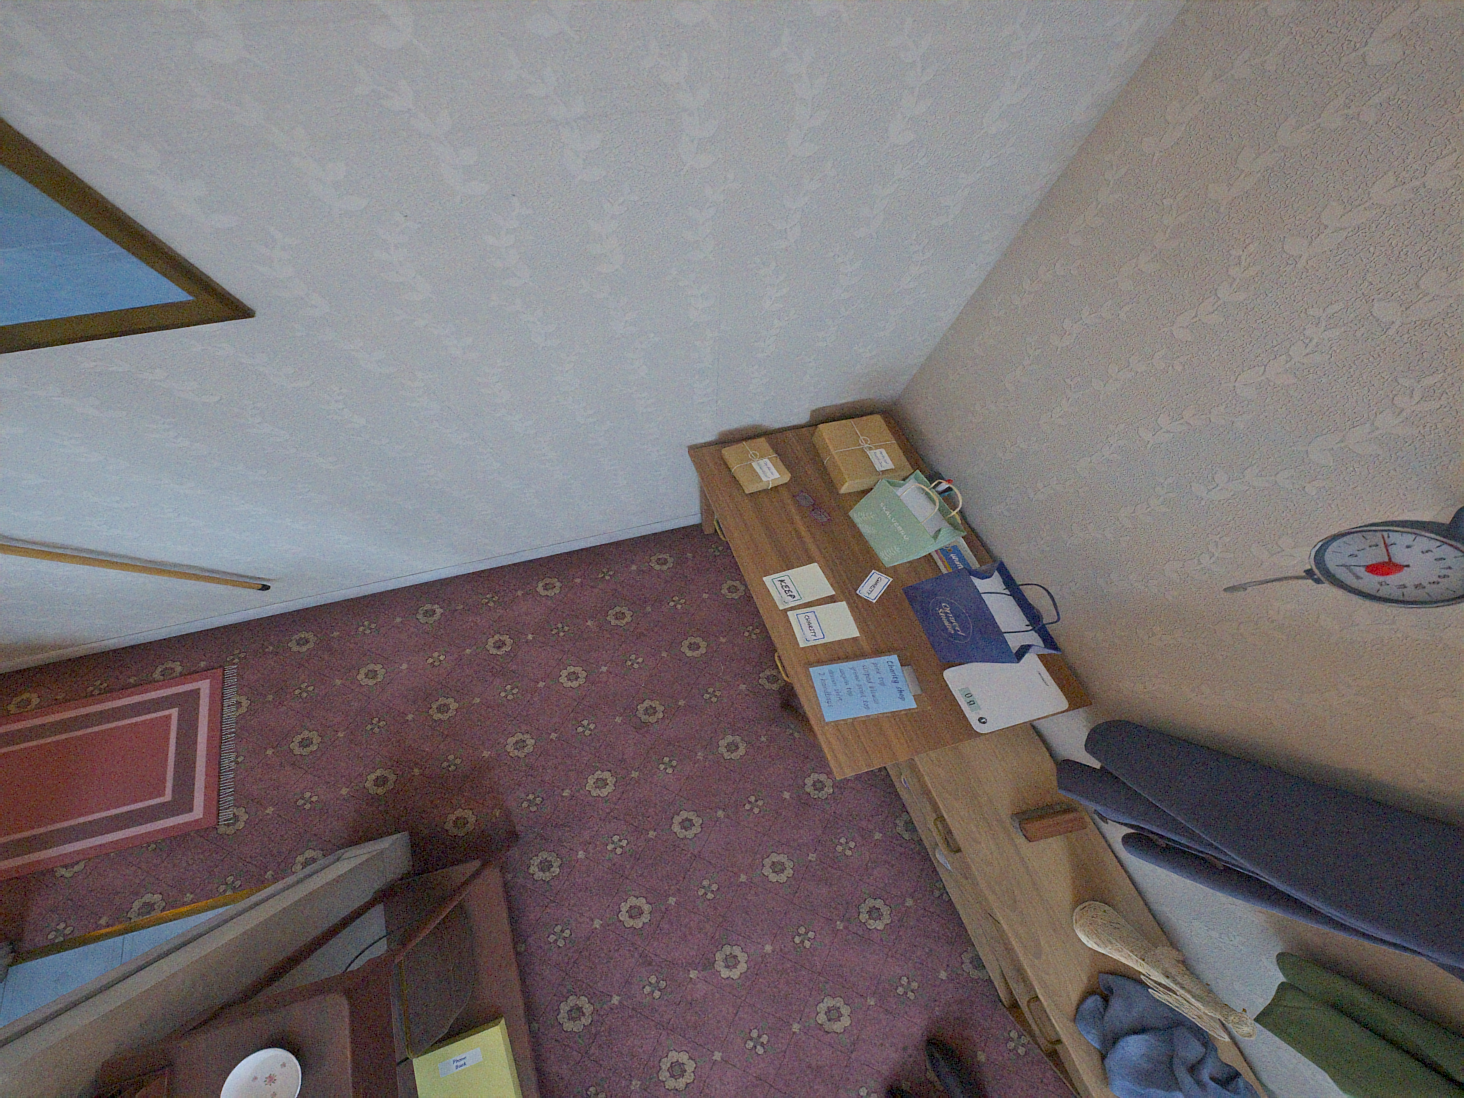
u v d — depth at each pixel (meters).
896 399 1.276
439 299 0.633
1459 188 0.395
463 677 1.653
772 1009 1.291
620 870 1.420
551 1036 1.260
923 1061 1.252
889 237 0.719
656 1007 1.289
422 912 1.239
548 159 0.501
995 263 0.837
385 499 1.128
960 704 0.951
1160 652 0.811
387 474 1.023
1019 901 1.045
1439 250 0.414
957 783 1.143
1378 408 0.481
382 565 1.552
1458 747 0.515
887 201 0.655
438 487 1.134
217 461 0.844
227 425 0.764
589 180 0.531
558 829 1.463
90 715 1.574
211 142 0.421
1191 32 0.508
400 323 0.655
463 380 0.796
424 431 0.907
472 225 0.548
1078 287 0.717
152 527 1.000
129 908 1.361
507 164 0.496
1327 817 0.567
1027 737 1.191
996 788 1.140
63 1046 0.679
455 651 1.691
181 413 0.716
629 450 1.188
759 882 1.413
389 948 0.884
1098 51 0.530
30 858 1.403
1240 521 0.630
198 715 1.580
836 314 0.867
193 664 1.656
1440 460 0.456
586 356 0.813
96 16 0.339
